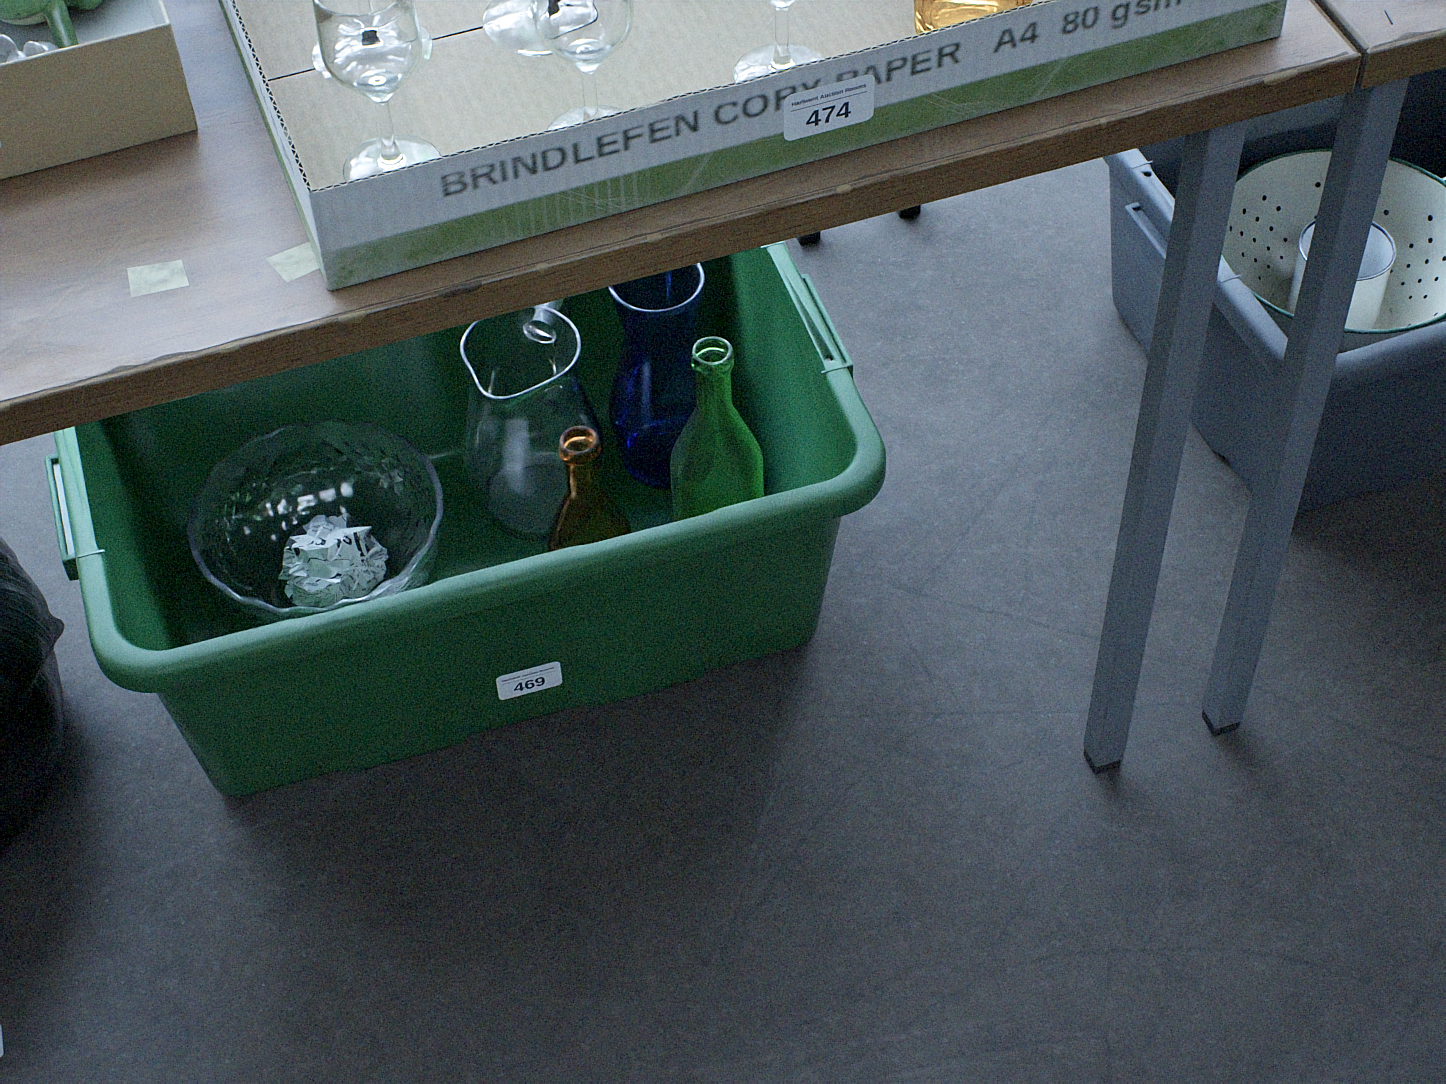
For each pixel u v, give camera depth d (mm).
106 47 1162
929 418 2052
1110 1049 1647
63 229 1171
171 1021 1681
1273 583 1677
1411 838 1755
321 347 1132
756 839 1770
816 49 1243
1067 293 2150
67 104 1178
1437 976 1679
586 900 1738
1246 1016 1662
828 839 1768
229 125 1221
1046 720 1835
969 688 1858
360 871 1760
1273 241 2104
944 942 1707
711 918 1725
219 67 1253
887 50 1151
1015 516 1975
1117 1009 1668
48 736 1744
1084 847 1757
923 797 1791
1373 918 1711
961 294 2153
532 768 1818
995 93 1200
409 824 1786
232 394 1915
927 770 1807
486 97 1223
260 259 1153
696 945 1711
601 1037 1664
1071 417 2048
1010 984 1683
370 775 1817
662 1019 1672
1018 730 1830
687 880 1747
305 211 1126
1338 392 1809
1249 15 1227
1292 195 2101
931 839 1766
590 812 1789
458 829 1782
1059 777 1800
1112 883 1736
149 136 1211
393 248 1130
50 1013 1688
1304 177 2096
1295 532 1955
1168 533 1958
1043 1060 1643
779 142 1170
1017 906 1725
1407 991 1671
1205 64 1233
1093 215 2219
